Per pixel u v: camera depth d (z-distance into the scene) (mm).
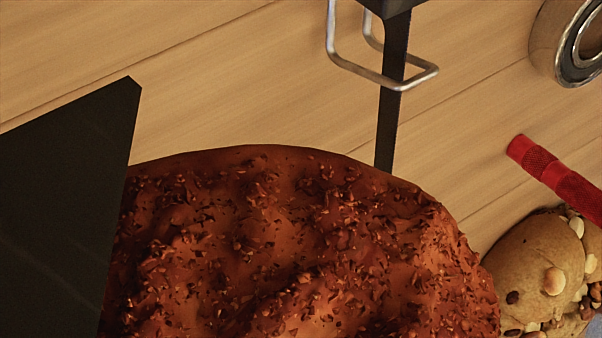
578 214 541
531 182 515
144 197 91
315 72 365
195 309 85
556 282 510
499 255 521
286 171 94
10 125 295
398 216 94
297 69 358
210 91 338
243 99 350
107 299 87
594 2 426
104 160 74
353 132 399
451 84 422
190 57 324
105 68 305
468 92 433
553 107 486
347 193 92
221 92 341
